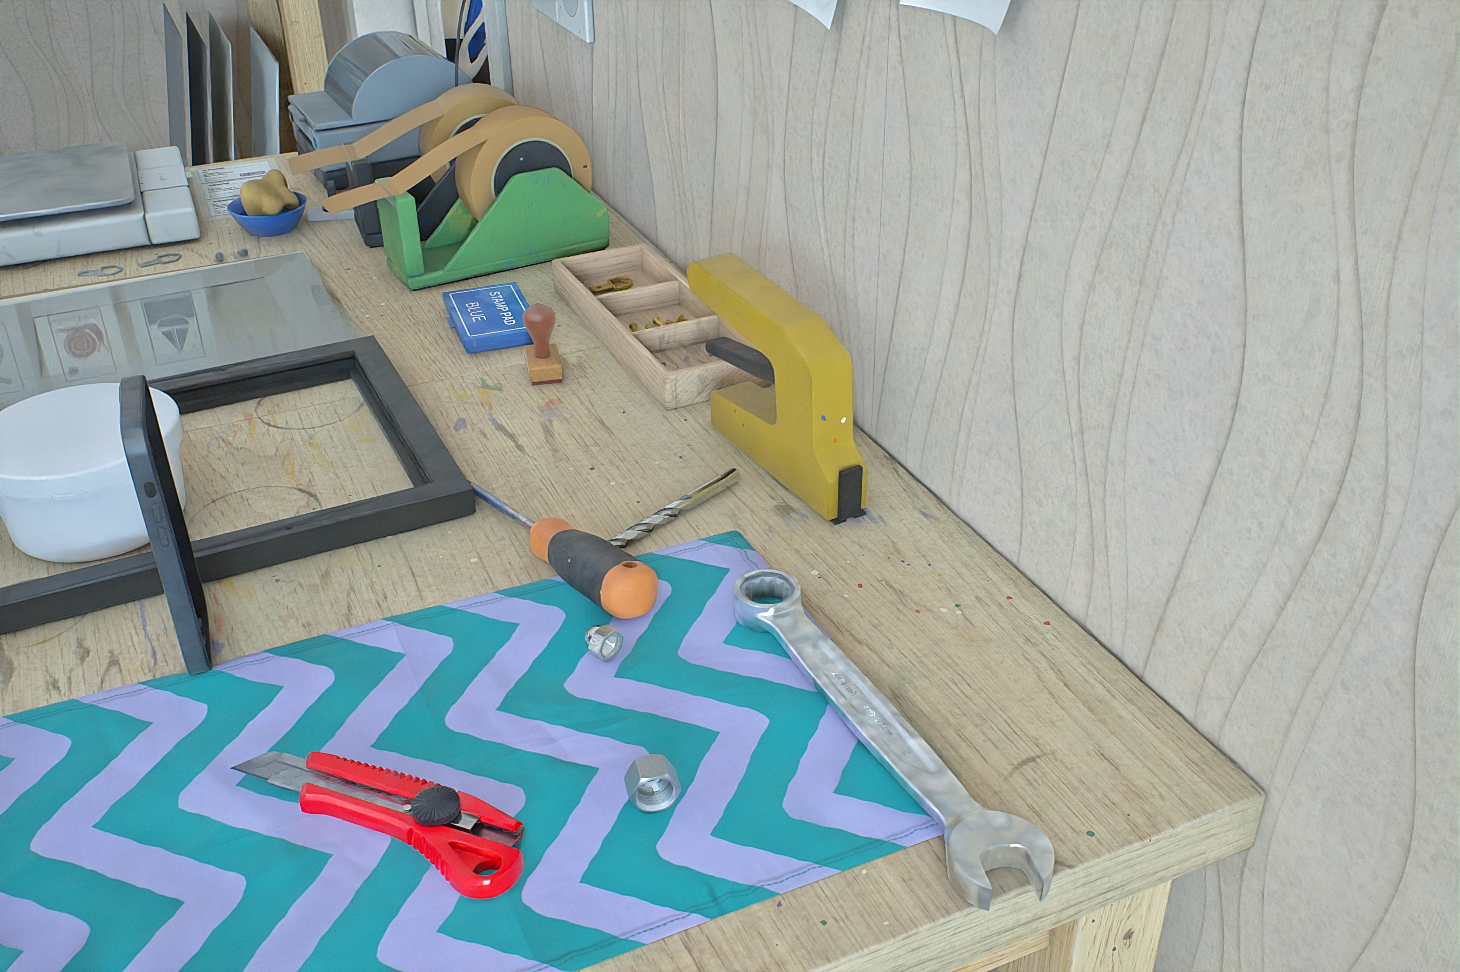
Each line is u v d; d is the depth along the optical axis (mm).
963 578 821
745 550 847
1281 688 649
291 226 1301
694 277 936
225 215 1347
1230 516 654
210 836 650
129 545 847
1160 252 656
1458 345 518
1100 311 707
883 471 926
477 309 1121
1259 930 705
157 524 693
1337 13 533
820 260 982
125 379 716
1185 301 648
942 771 666
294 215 1292
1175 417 673
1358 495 579
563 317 1139
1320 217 564
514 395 1024
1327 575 606
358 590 817
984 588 812
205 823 657
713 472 927
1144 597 729
